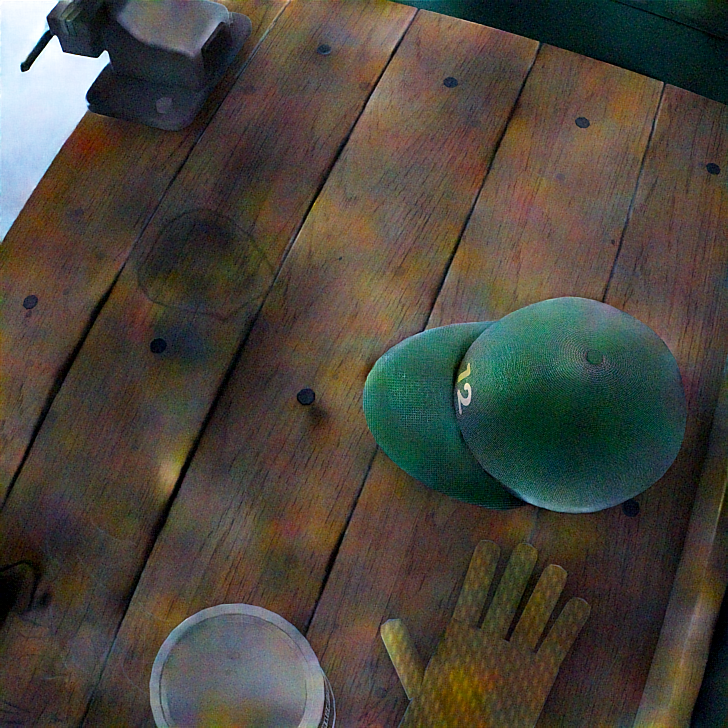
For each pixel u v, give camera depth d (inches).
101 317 30.81
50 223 32.13
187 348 30.59
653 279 32.80
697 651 24.42
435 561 28.53
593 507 29.01
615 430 26.90
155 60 32.79
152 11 32.15
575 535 29.13
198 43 32.40
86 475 28.72
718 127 35.88
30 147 76.05
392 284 31.97
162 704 21.72
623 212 33.80
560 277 32.53
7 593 27.05
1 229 72.65
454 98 35.33
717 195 34.50
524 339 27.35
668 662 25.59
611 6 39.76
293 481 29.15
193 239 32.17
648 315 32.23
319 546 28.45
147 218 32.42
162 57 32.51
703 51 40.24
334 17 36.74
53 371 29.96
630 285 32.63
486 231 33.03
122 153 33.47
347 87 35.22
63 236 31.95
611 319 27.93
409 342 30.44
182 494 28.73
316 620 27.61
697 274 33.04
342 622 27.64
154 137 33.82
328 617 27.67
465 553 28.69
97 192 32.74
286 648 22.42
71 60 80.24
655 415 27.44
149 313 30.98
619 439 27.05
